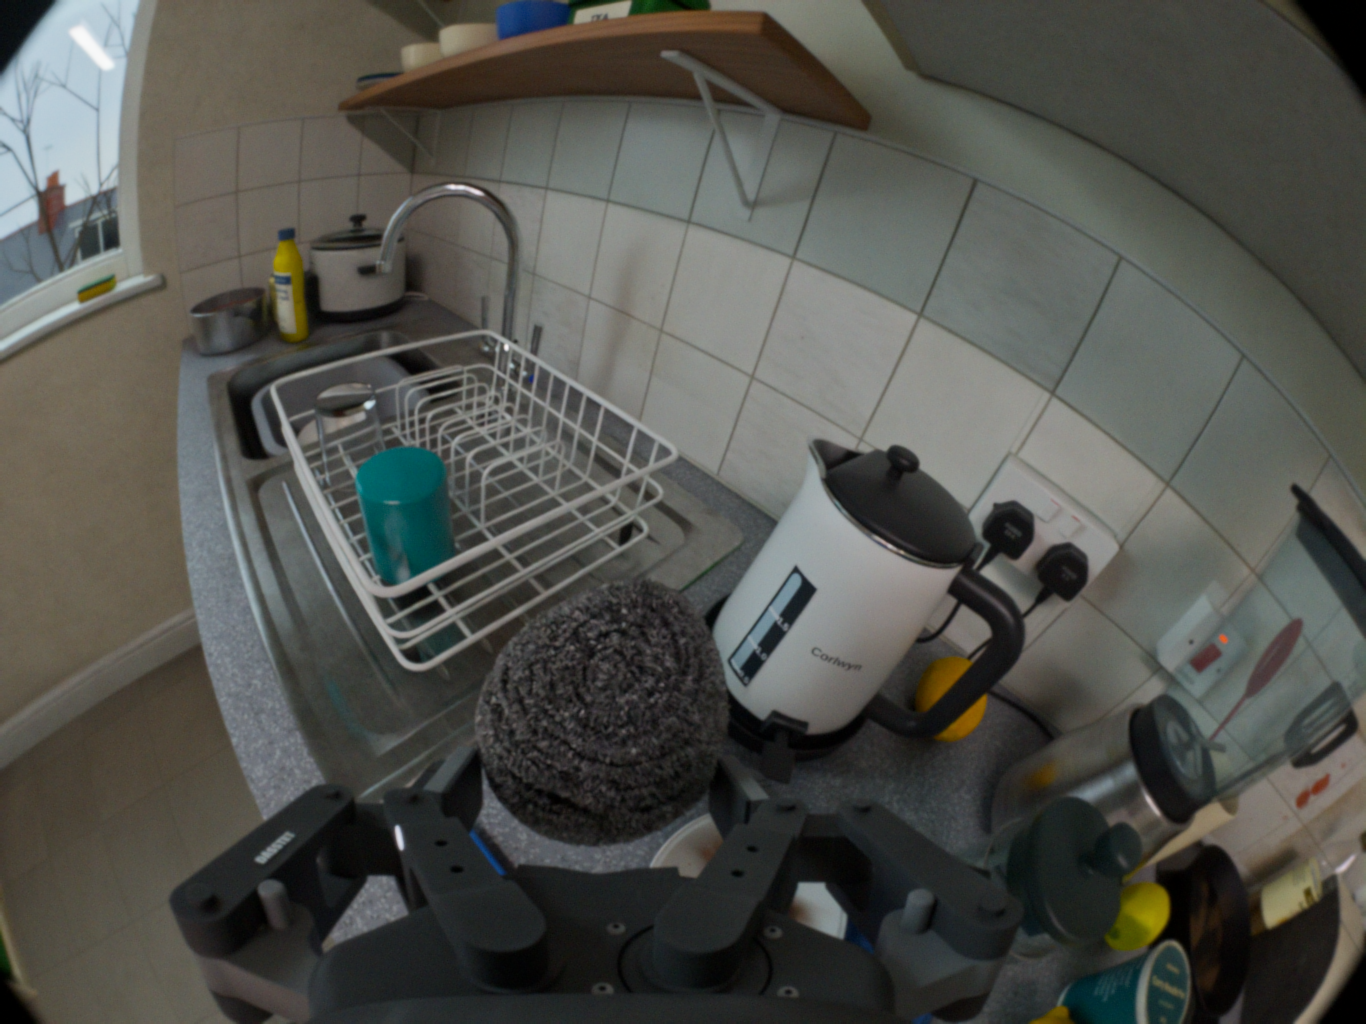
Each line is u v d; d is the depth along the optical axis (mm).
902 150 331
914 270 382
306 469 296
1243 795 237
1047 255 293
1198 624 269
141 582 739
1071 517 336
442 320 876
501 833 261
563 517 518
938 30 183
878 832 83
